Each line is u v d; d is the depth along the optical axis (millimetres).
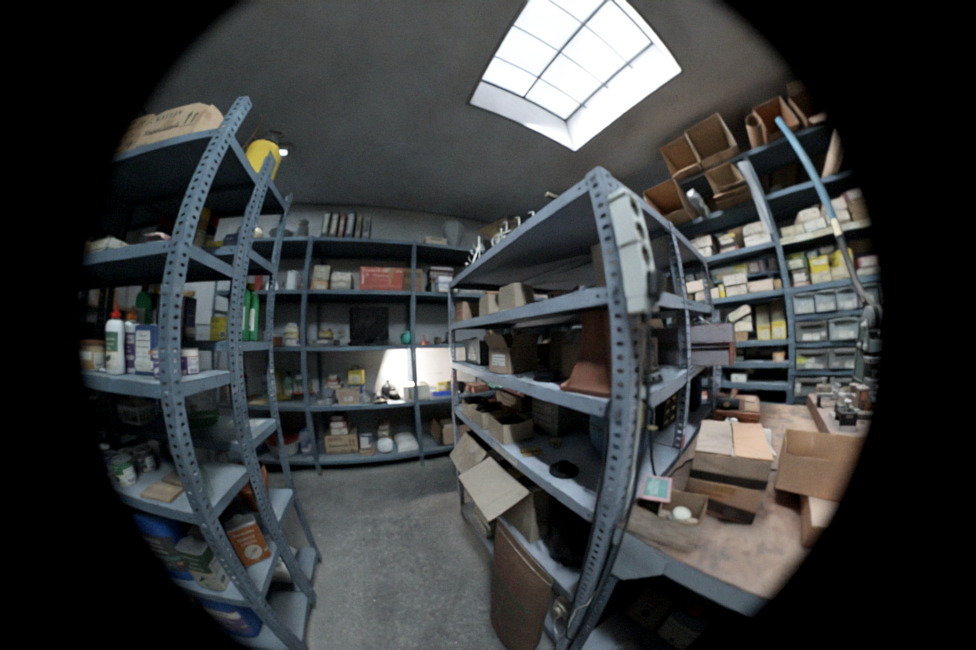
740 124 723
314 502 1101
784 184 697
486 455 908
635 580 451
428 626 410
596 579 292
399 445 1868
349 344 1971
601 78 1066
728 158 802
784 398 668
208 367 1381
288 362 1843
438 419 2391
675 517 231
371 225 2114
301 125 1012
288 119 913
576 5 519
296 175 1512
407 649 288
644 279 296
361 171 1716
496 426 807
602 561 297
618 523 309
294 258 1932
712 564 122
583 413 990
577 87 1208
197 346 405
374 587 571
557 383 574
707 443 293
